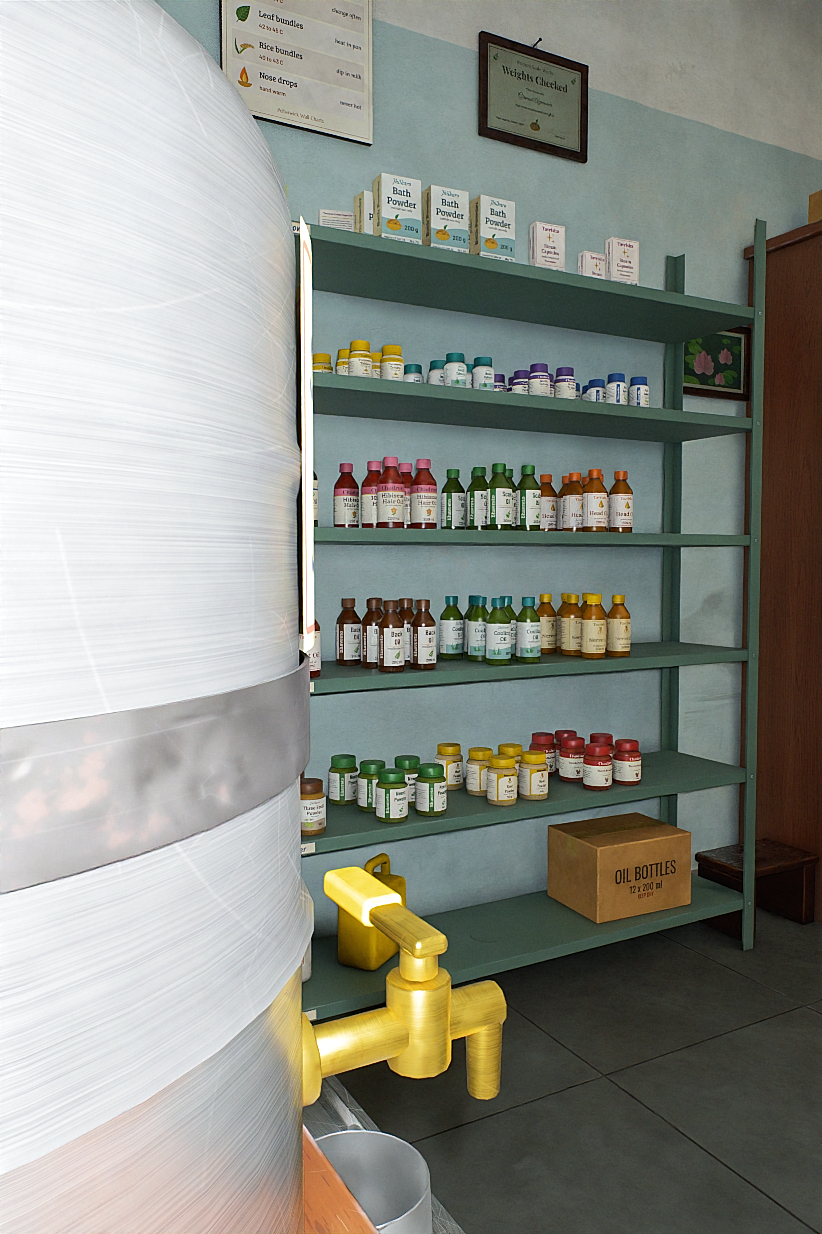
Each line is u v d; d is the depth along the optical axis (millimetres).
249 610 227
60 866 175
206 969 212
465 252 1958
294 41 2034
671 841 2344
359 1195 659
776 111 2795
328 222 1975
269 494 240
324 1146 648
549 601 2308
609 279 2153
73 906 181
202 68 212
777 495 2695
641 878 2306
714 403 2726
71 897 181
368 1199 659
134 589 190
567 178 2430
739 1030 2015
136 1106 189
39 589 173
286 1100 257
